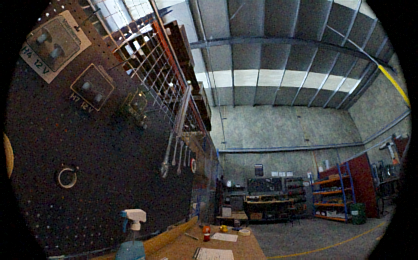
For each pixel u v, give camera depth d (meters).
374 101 3.053
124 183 0.338
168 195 0.610
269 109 6.569
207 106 2.724
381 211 1.013
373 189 1.379
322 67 3.792
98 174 0.250
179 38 1.212
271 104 6.685
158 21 0.649
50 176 0.126
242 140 5.992
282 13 2.577
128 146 0.373
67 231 0.124
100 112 0.267
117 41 0.548
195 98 2.064
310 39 2.880
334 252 0.858
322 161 4.444
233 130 6.382
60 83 0.149
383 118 2.577
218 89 6.297
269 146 5.521
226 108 7.224
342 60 3.094
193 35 3.842
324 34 2.609
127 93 0.366
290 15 2.545
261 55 4.197
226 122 6.723
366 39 1.778
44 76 0.109
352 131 4.550
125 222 0.247
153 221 0.450
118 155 0.328
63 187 0.121
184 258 0.399
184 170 0.858
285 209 3.903
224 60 4.715
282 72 4.698
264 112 6.538
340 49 2.459
